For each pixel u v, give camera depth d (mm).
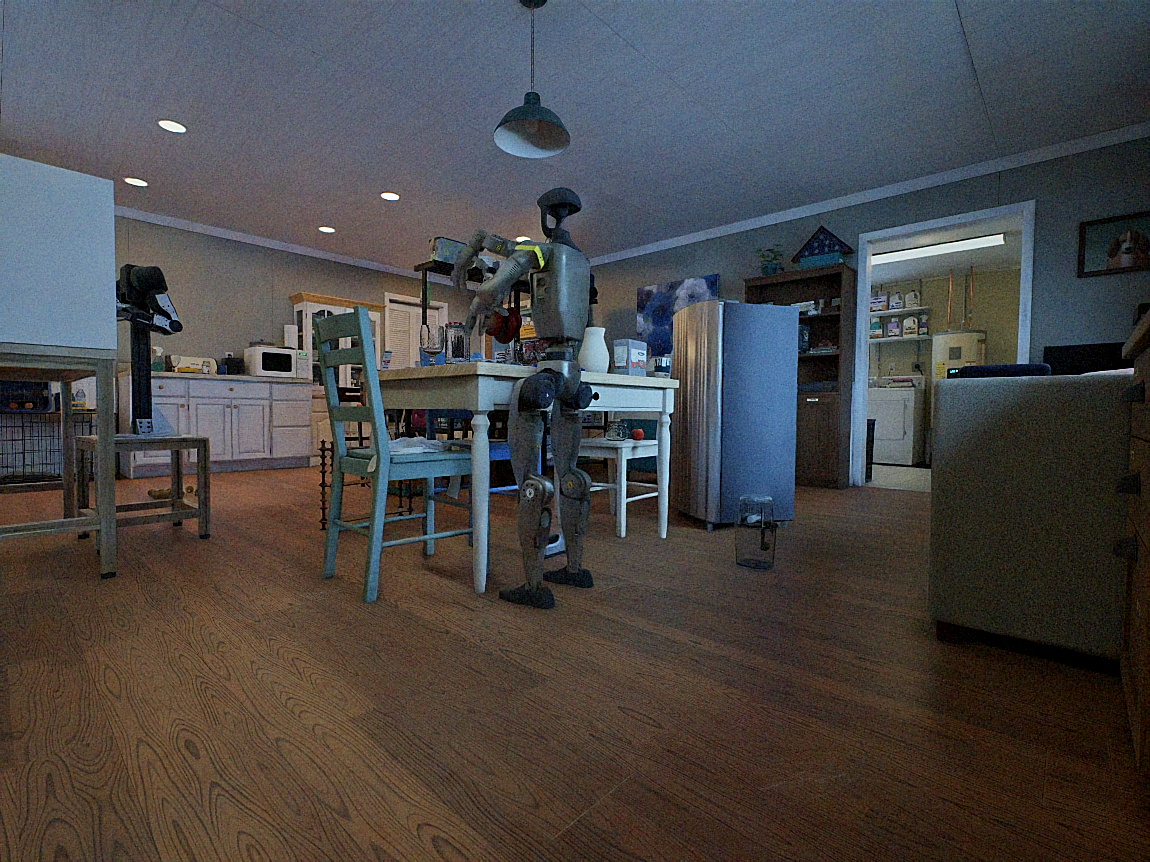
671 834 774
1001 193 3848
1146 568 802
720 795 854
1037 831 786
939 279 6636
